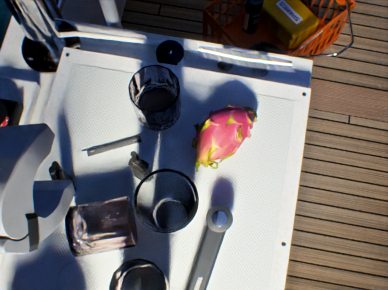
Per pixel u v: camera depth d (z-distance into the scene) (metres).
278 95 0.891
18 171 0.428
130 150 0.864
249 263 0.807
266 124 0.874
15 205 0.422
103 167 0.856
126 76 0.905
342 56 1.837
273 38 1.856
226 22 1.830
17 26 0.989
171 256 0.812
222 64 0.946
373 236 1.647
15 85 0.919
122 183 0.848
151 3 1.913
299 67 0.954
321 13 1.890
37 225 0.445
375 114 1.770
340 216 1.668
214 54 0.915
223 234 0.776
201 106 0.886
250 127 0.823
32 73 0.959
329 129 1.756
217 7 1.903
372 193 1.688
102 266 0.809
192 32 1.874
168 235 0.822
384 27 1.870
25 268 0.809
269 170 0.851
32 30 0.852
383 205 1.676
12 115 0.866
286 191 0.841
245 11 1.751
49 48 0.921
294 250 1.638
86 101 0.892
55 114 0.887
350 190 1.693
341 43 1.853
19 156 0.434
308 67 0.954
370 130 1.753
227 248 0.814
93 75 0.906
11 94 0.914
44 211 0.474
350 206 1.677
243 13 1.867
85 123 0.880
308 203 1.682
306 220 1.666
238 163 0.855
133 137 0.871
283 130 0.871
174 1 1.914
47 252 0.816
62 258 0.813
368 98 1.788
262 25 1.873
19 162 0.430
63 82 0.904
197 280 0.763
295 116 0.879
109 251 0.815
